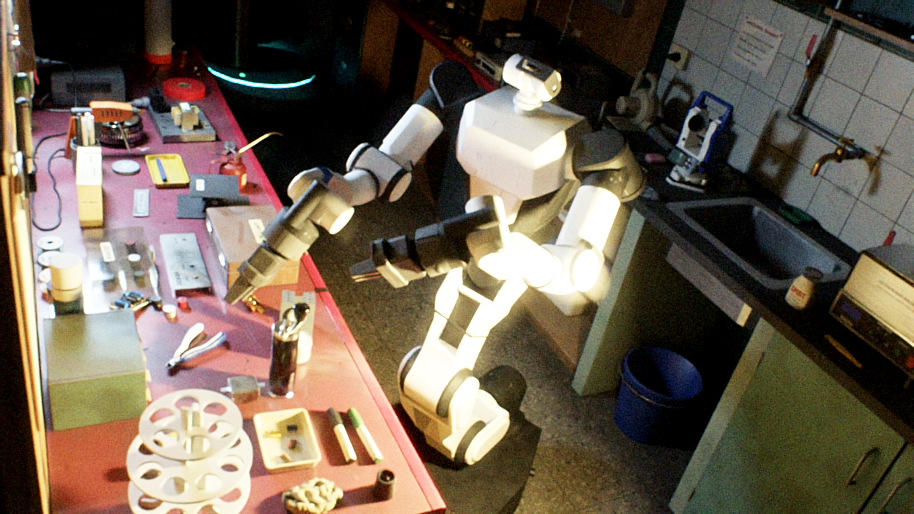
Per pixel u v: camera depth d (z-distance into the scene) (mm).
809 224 2657
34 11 2568
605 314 2810
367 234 3690
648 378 2968
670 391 2945
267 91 4373
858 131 2505
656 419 2752
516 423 2520
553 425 2826
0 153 707
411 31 4650
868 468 1909
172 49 2893
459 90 1797
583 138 1675
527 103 1697
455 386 1939
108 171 2066
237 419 1152
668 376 2940
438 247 1342
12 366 835
